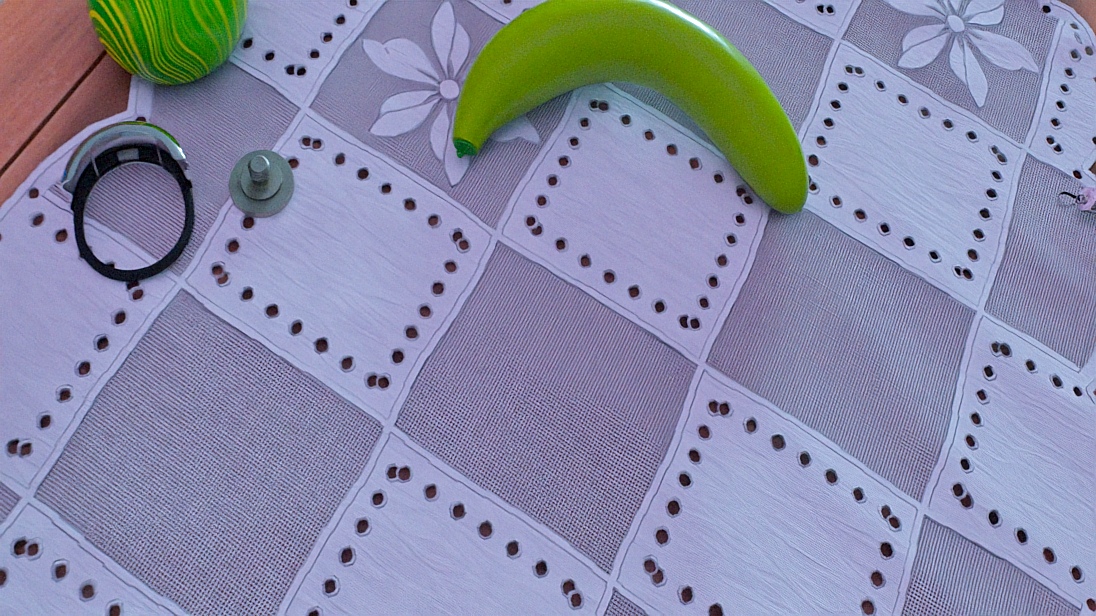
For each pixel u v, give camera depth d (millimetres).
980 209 540
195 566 414
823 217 527
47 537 411
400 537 428
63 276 461
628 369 479
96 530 414
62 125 496
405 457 445
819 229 527
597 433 464
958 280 518
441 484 441
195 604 412
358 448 447
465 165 513
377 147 514
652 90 548
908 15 598
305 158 502
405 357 463
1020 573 457
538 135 526
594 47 508
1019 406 494
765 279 510
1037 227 541
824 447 471
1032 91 581
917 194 540
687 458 459
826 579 446
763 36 573
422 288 481
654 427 464
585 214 509
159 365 452
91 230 471
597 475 454
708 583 435
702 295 497
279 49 526
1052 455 485
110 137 476
